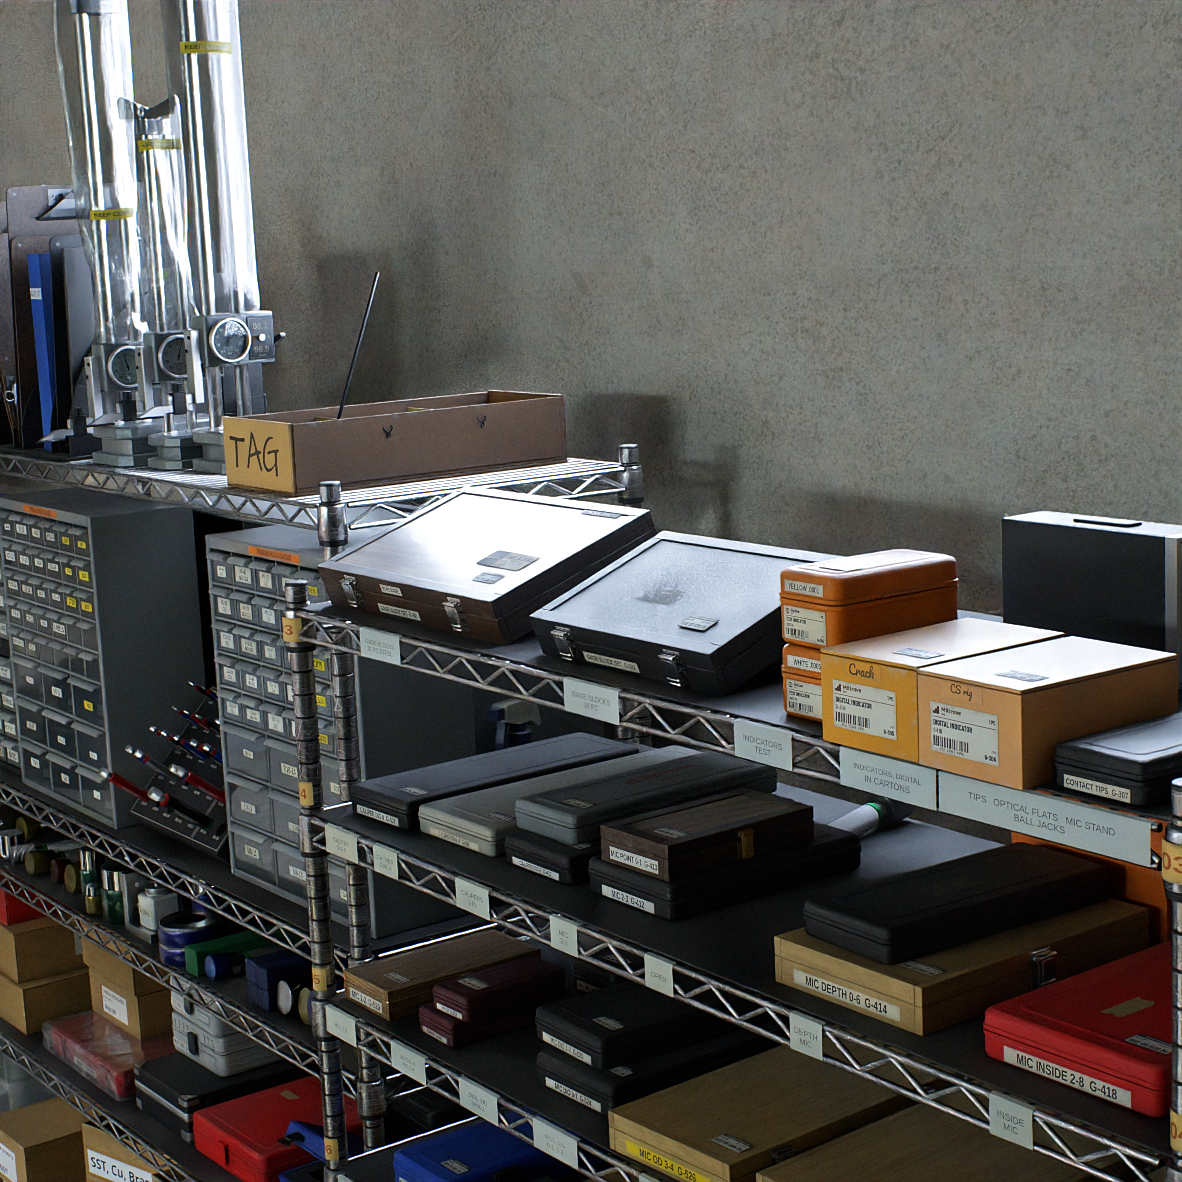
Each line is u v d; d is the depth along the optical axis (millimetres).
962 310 2479
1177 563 1722
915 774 1558
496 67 3170
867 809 2169
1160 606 1741
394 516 3111
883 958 1688
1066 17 2298
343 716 2520
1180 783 1367
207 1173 3081
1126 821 1402
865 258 2596
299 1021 2803
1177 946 1382
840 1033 1668
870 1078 1646
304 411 2769
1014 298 2412
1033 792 1470
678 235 2880
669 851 1939
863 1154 1848
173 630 3195
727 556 1961
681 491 2950
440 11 3269
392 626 2181
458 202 3301
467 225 3289
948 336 2503
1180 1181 1403
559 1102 2080
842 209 2617
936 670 1530
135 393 3061
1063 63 2310
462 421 2701
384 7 3396
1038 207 2366
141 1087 3301
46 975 3698
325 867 2370
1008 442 2449
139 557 3151
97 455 3069
